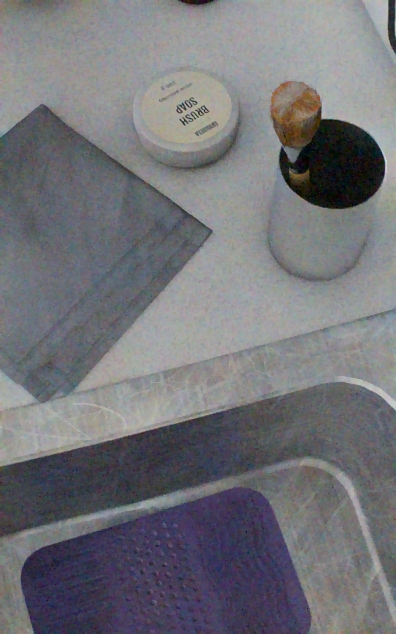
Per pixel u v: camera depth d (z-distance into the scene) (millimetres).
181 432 595
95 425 570
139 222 650
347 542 696
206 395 584
